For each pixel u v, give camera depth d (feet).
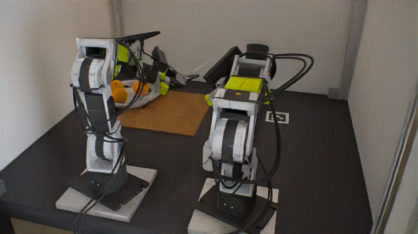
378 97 3.474
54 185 3.430
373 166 3.338
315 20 4.919
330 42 5.004
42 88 4.103
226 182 3.034
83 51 2.859
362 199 3.351
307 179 3.594
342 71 5.096
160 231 2.961
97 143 3.057
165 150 3.982
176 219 3.081
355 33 4.783
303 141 4.206
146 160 3.812
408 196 1.782
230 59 3.139
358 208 3.245
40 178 3.515
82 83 2.688
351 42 4.816
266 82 2.595
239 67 2.773
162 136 4.234
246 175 2.851
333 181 3.575
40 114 4.125
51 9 4.074
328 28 4.928
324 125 4.544
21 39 3.669
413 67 2.569
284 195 3.378
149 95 5.080
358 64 4.695
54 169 3.645
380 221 2.447
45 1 3.952
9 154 3.704
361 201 3.327
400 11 3.043
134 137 4.203
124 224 3.019
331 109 4.931
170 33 5.450
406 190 1.824
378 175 3.134
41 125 4.167
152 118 4.578
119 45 3.028
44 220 3.262
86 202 3.152
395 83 2.972
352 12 4.771
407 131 2.144
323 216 3.150
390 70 3.167
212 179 3.463
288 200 3.320
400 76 2.857
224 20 5.186
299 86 5.378
